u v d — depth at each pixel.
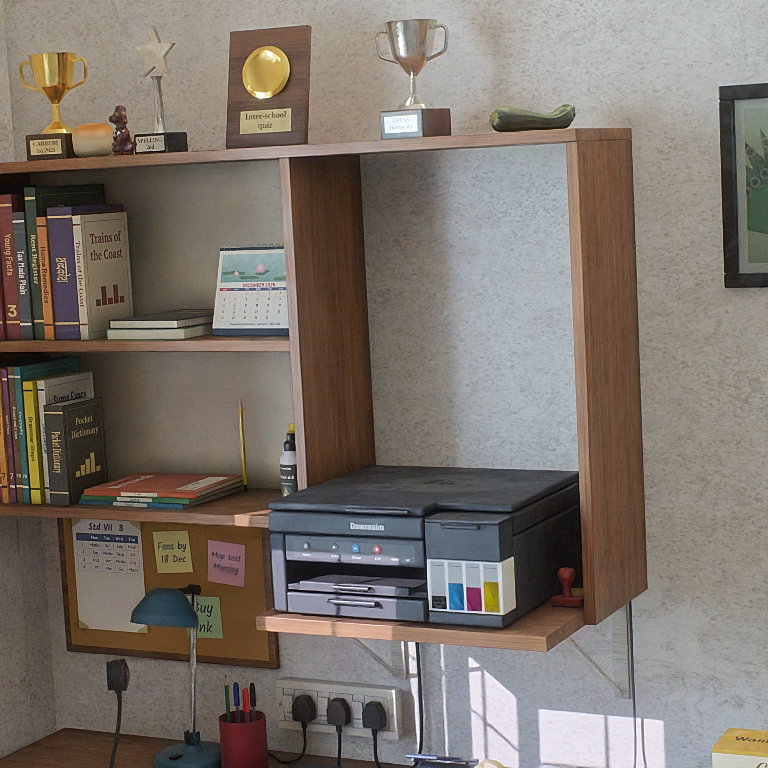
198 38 3.121
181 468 3.239
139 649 3.322
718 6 2.717
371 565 2.824
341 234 2.954
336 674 3.159
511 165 2.896
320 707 3.141
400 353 3.025
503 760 3.036
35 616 3.388
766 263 2.727
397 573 2.758
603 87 2.812
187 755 3.156
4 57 3.297
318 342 2.887
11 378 3.117
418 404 3.022
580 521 2.859
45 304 3.064
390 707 3.083
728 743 2.391
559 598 2.707
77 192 3.155
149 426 3.258
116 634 3.340
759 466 2.778
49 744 3.335
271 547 2.741
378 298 3.031
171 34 3.144
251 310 2.946
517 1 2.857
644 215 2.809
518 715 3.013
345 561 2.687
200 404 3.204
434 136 2.796
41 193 3.065
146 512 3.004
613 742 2.943
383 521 2.650
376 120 2.991
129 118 3.204
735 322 2.766
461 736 3.065
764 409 2.763
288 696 3.164
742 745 2.380
